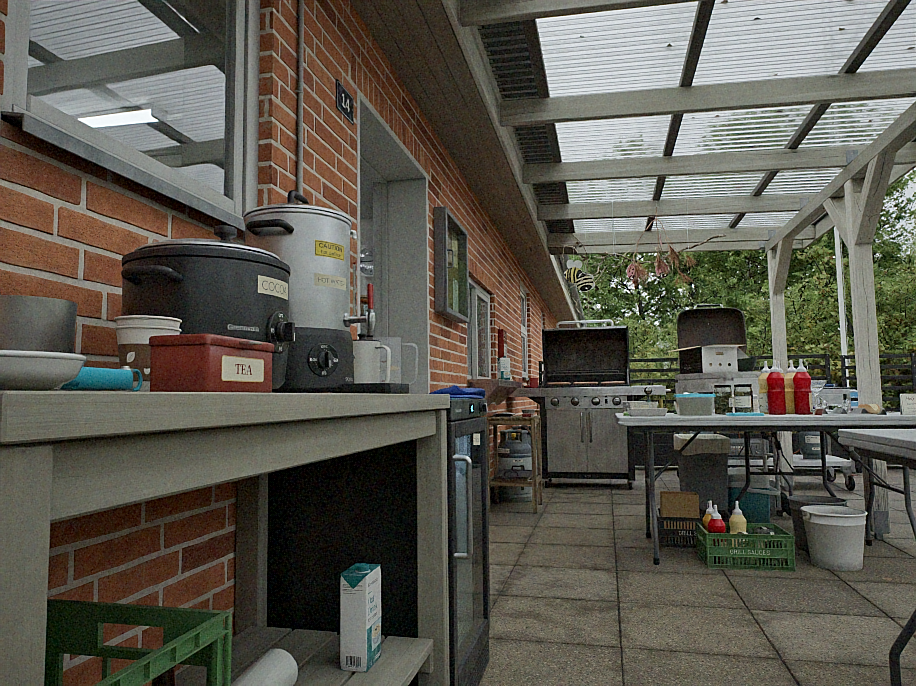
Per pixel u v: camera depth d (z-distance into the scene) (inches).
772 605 102.57
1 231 39.97
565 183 189.04
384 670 51.81
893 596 106.33
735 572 121.78
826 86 121.93
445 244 143.06
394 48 110.84
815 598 105.78
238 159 70.79
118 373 26.51
